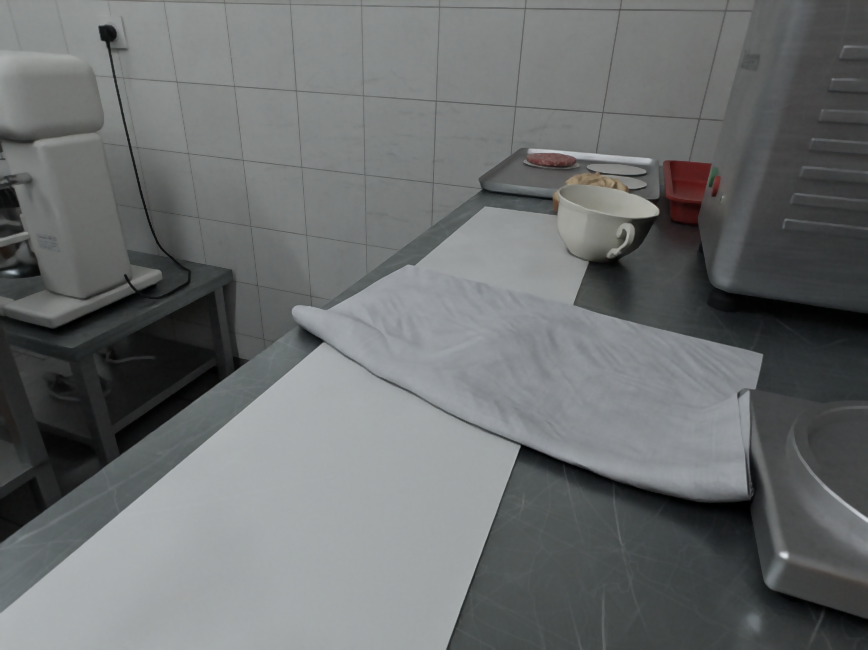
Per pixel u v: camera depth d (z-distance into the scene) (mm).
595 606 252
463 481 318
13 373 1201
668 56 1170
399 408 379
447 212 1488
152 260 1862
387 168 1497
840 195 463
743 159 486
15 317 1409
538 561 273
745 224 497
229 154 1658
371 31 1364
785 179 472
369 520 289
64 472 1593
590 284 599
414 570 263
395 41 1354
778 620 250
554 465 336
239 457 330
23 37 1751
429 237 726
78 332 1400
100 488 307
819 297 501
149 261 1852
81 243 1401
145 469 321
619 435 361
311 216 1645
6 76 1186
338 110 1479
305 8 1399
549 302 543
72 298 1459
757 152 474
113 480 313
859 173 449
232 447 337
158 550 269
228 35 1503
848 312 555
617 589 261
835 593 242
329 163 1553
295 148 1571
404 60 1365
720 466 299
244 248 1785
